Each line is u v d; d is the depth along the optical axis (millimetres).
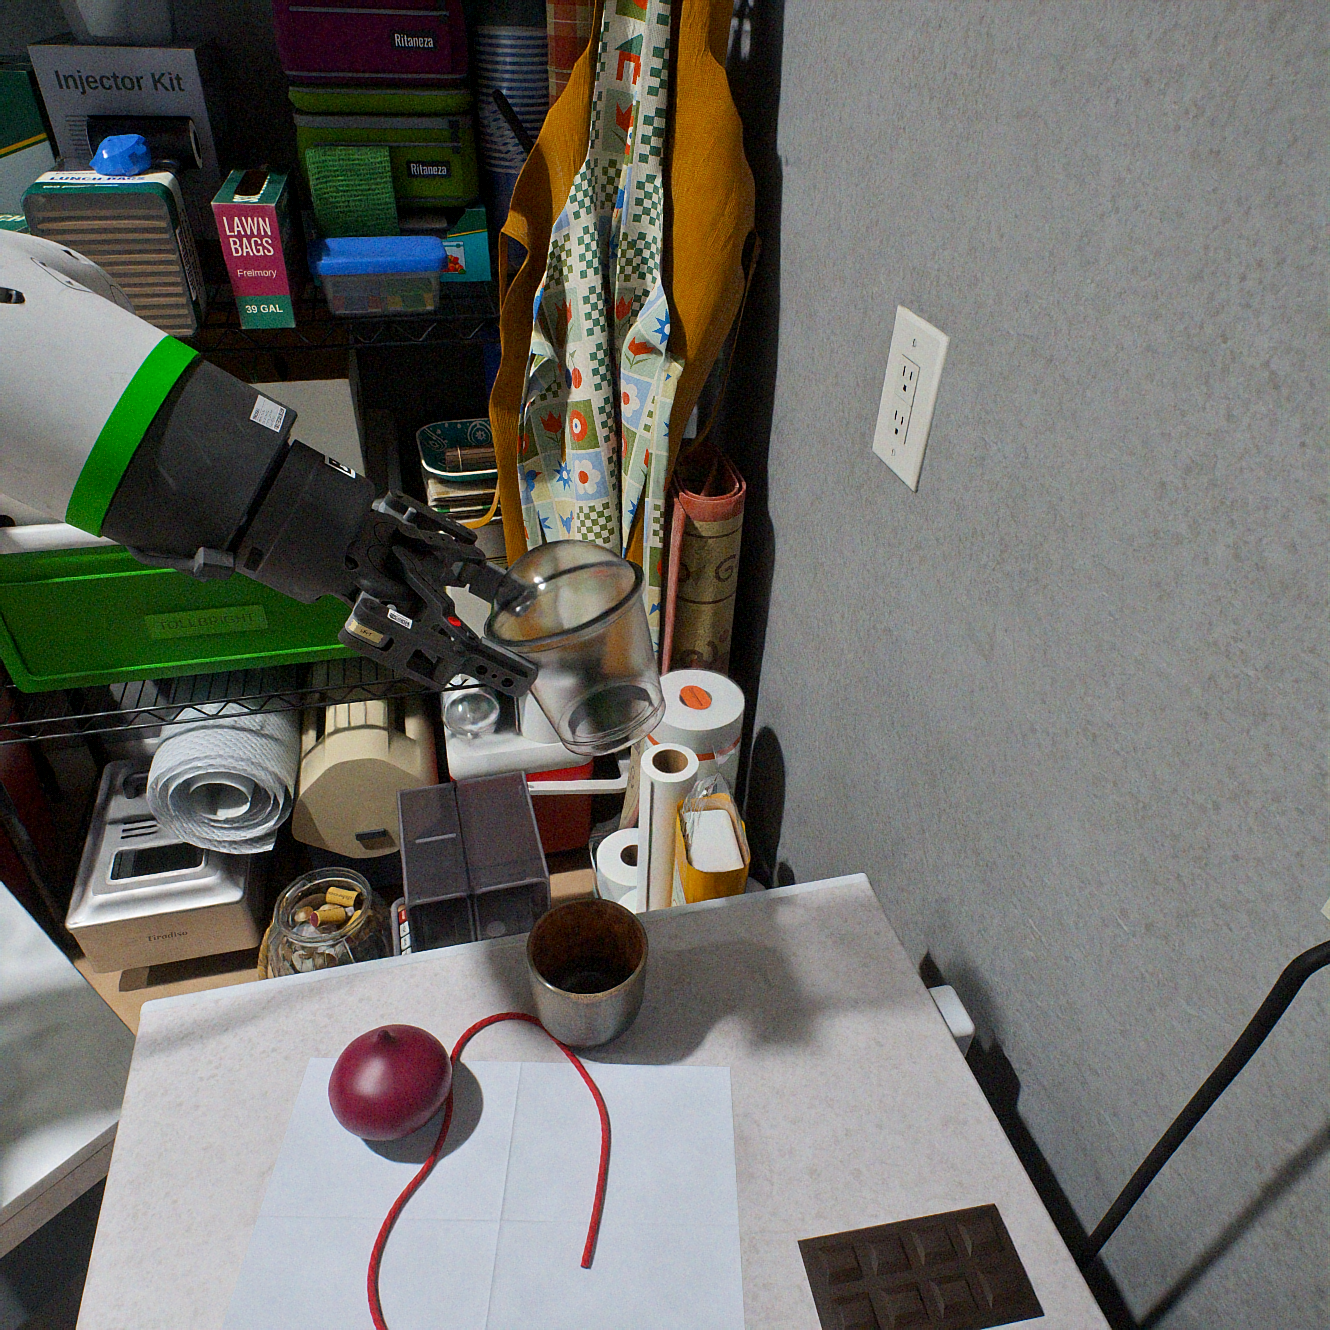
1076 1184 721
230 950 1471
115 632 1298
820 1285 571
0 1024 862
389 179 1114
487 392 1409
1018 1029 774
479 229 1191
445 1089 627
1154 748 586
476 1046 690
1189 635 548
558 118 1005
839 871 1109
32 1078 823
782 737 1247
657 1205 607
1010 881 759
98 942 1388
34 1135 784
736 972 749
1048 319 635
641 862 1162
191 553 459
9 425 412
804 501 1080
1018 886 749
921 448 807
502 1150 631
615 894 1321
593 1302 562
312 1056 680
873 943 776
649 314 1028
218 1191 605
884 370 862
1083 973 682
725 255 1013
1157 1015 612
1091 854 657
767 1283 574
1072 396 621
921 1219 603
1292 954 505
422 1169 615
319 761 1414
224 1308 554
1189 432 530
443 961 747
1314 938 491
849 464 955
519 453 1173
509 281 1492
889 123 804
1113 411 586
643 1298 565
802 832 1216
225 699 1336
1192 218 512
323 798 1414
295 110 1109
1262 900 520
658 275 1024
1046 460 654
